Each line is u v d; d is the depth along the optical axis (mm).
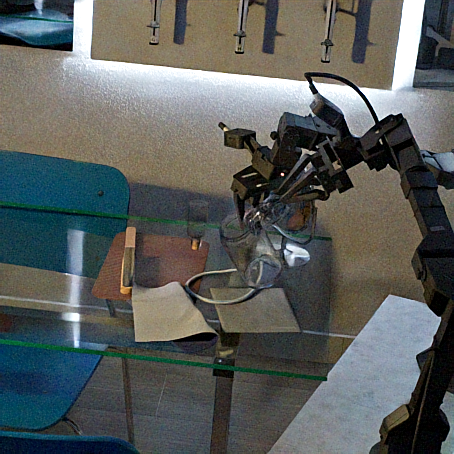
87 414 3352
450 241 1819
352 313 3655
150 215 3591
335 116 1961
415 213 1877
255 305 2373
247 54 3289
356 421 2224
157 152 3514
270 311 2355
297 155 2184
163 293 2362
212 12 3254
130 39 3301
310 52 3272
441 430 1953
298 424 2199
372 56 3261
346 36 3247
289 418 3416
